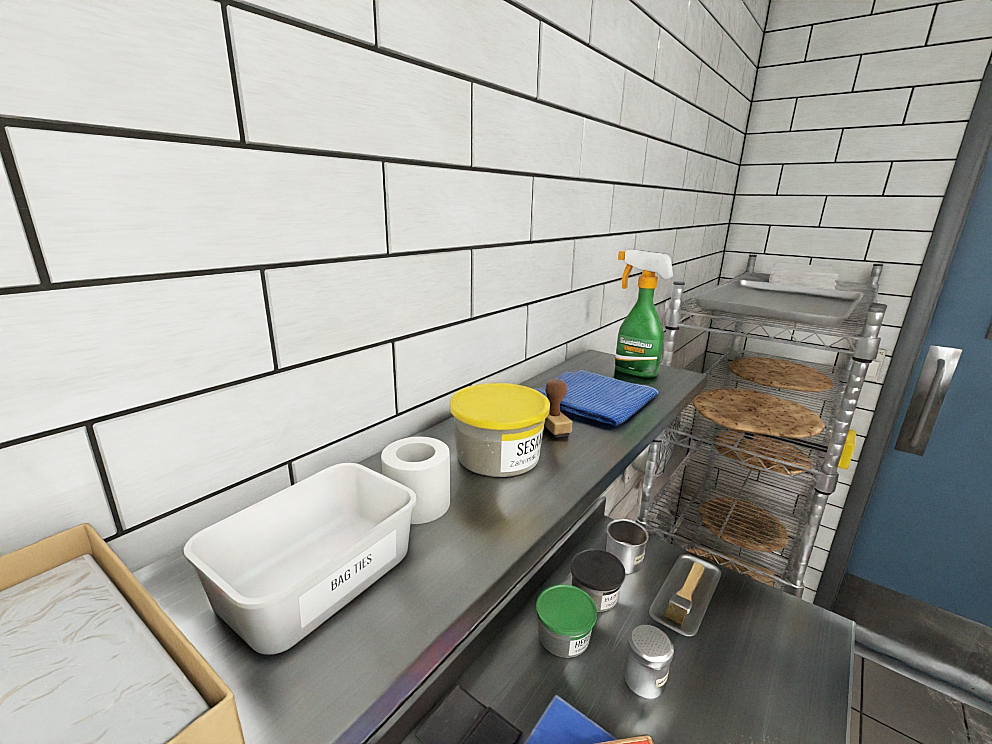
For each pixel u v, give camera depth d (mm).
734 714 827
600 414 693
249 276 432
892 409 1661
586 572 1035
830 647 957
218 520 461
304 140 445
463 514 485
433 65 547
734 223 1814
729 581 1119
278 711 296
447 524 470
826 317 971
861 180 1559
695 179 1385
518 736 773
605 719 814
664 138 1132
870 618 1949
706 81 1273
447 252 632
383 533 381
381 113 504
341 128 472
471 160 632
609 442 638
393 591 388
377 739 721
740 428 1187
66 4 304
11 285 313
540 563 1077
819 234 1663
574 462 587
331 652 335
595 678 884
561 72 743
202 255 399
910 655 1896
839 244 1637
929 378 1641
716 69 1317
